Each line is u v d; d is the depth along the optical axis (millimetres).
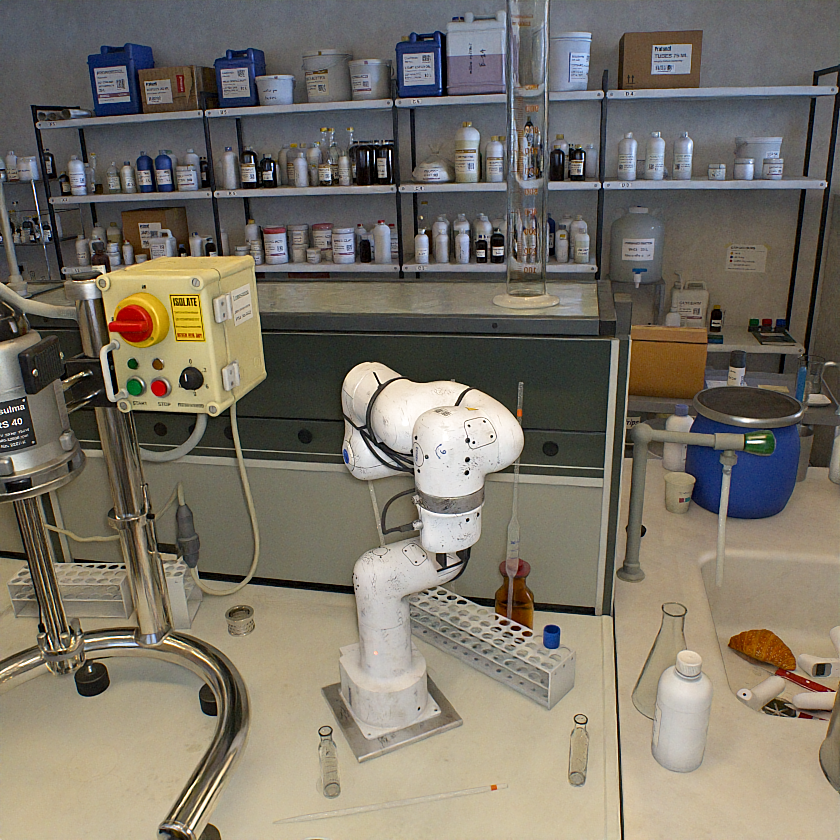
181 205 4620
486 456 806
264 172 4050
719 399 1810
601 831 974
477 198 4240
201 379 1001
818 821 967
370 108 4156
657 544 1663
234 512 1523
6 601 1524
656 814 995
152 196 4164
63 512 1620
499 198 4215
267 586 1560
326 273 4454
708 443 1419
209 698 1199
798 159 3826
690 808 1001
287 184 4317
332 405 1389
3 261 5024
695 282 4035
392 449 899
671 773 1060
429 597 1431
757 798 1009
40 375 853
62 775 1089
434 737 1147
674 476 1821
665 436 1427
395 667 1136
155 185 4237
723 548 1494
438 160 3897
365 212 4400
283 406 1411
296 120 4295
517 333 1171
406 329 1206
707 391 1844
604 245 4185
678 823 979
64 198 4279
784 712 1463
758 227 3983
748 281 4089
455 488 802
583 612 1439
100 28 4337
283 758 1116
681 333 2688
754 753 1086
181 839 876
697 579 1523
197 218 4628
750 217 3974
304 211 4473
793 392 2729
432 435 788
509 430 816
